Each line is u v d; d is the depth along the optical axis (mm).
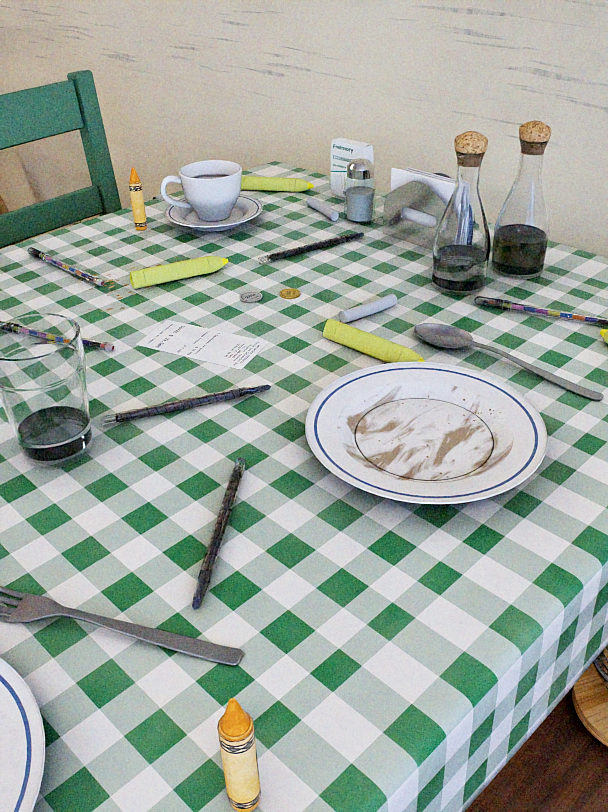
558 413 663
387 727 422
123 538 549
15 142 1250
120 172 1800
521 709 505
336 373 724
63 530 557
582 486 584
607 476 593
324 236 998
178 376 726
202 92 1472
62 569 525
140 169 1734
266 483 596
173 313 831
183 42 1452
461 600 495
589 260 922
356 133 1242
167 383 716
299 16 1225
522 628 476
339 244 976
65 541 548
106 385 716
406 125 1165
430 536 544
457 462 599
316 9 1195
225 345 771
